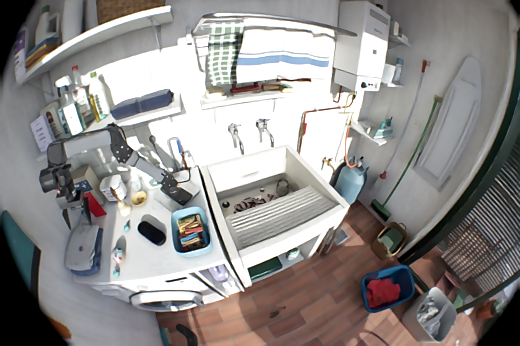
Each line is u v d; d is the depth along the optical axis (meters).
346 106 1.230
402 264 1.025
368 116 1.548
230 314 0.900
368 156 1.661
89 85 0.453
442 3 0.480
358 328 0.751
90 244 0.379
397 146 1.266
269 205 0.898
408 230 1.278
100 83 0.443
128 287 0.415
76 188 0.483
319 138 1.383
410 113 1.083
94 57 0.407
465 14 0.359
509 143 0.289
